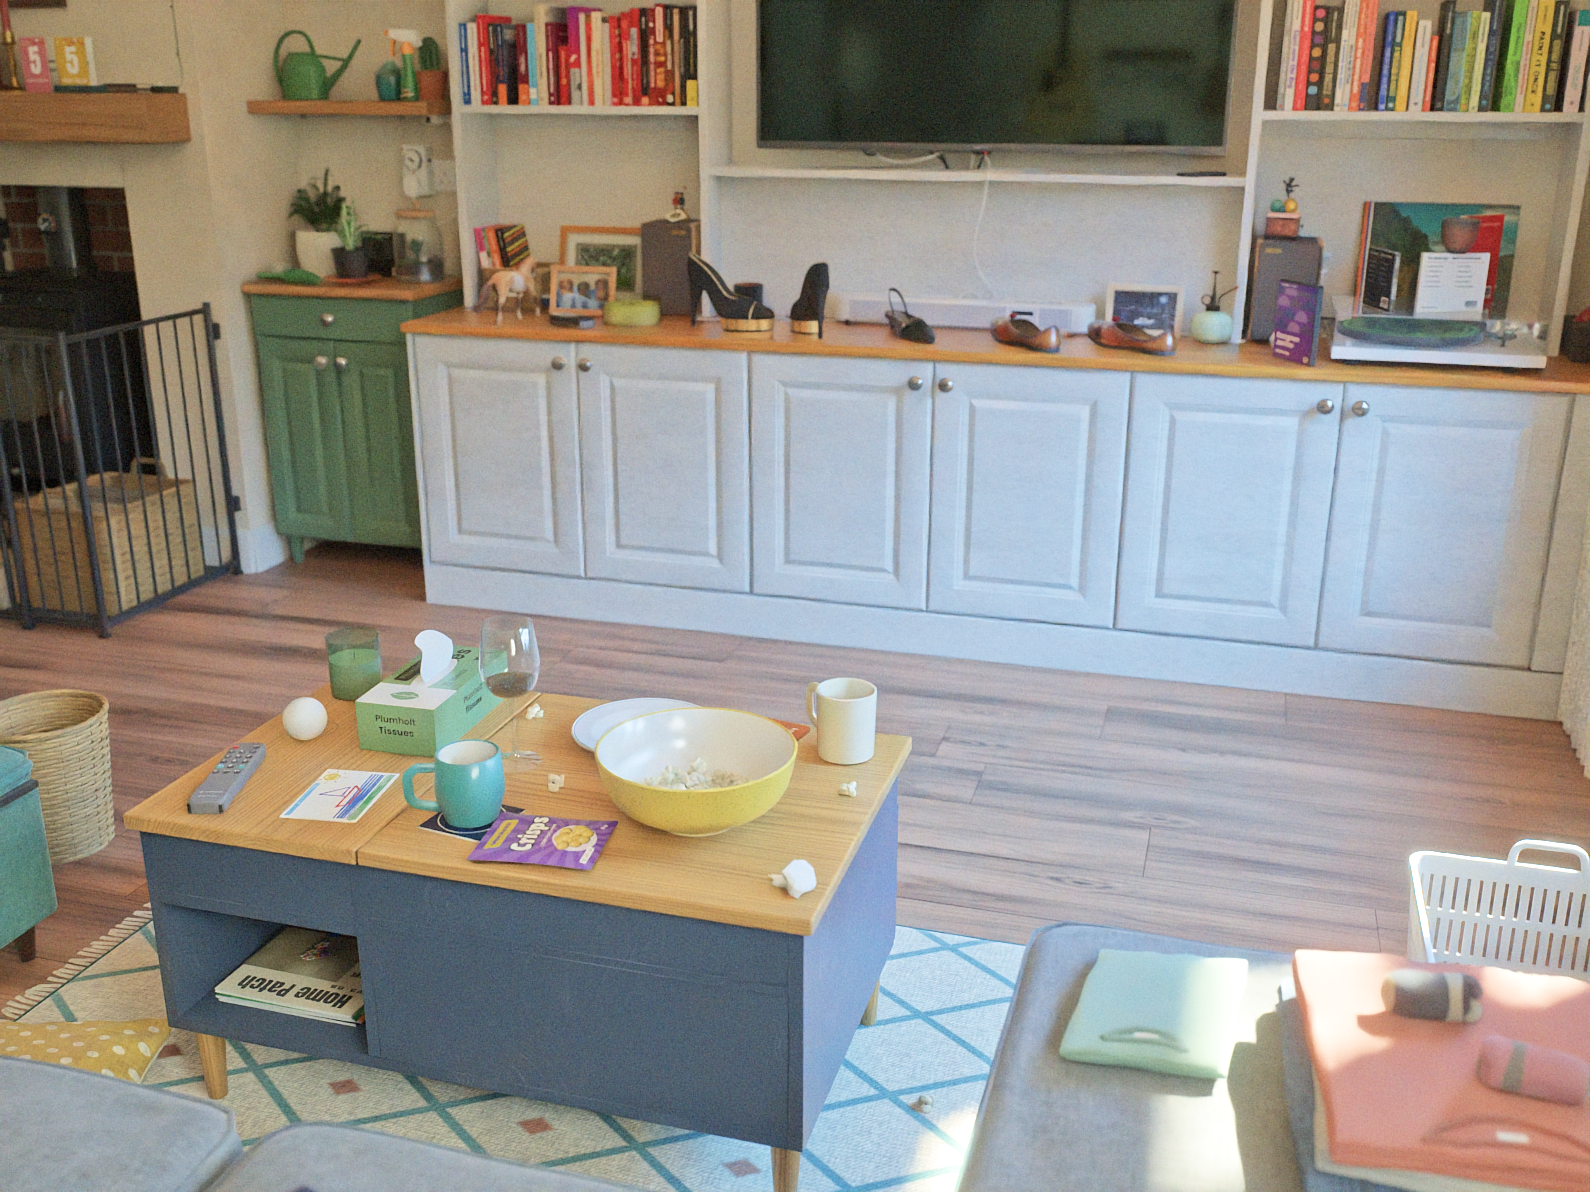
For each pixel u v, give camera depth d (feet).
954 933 8.206
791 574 12.301
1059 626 11.800
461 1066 6.233
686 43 12.311
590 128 13.306
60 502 13.099
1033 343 11.305
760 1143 5.916
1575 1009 4.579
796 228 12.780
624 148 13.332
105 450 14.121
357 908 6.137
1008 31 11.800
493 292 13.481
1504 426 10.466
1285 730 10.774
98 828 9.027
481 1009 6.112
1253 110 11.229
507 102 12.900
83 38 12.743
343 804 6.369
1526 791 9.856
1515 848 7.233
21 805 7.617
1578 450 10.364
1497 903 7.312
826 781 6.594
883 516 11.932
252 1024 6.566
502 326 12.416
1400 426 10.663
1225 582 11.324
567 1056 6.059
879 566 12.067
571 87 12.708
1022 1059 4.853
